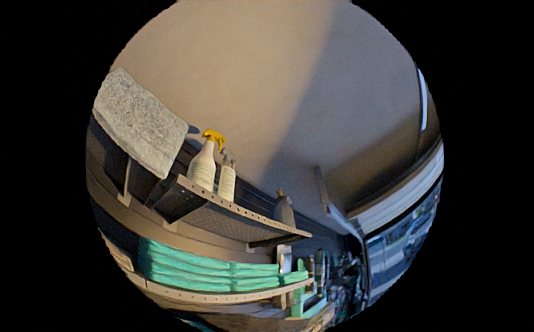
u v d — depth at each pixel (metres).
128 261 0.089
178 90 0.488
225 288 0.211
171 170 0.541
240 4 0.254
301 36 0.364
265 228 0.502
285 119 0.634
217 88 0.511
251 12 0.288
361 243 2.228
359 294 1.190
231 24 0.321
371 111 0.579
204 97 0.533
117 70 0.130
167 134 0.241
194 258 0.202
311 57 0.426
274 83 0.512
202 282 0.191
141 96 0.209
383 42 0.277
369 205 0.868
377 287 1.892
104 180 0.238
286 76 0.490
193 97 0.525
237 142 0.717
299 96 0.553
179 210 0.397
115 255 0.067
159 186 0.472
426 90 0.330
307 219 1.431
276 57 0.433
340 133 0.691
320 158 0.821
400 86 0.426
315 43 0.379
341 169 0.908
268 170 0.877
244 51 0.411
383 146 0.760
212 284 0.200
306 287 0.687
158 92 0.471
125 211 0.285
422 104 0.425
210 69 0.448
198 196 0.325
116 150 0.200
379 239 3.204
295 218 1.231
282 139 0.715
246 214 0.365
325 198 0.724
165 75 0.423
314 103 0.574
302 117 0.627
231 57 0.424
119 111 0.147
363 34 0.292
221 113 0.596
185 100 0.529
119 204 0.272
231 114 0.604
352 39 0.331
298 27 0.335
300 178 0.950
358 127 0.659
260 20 0.317
